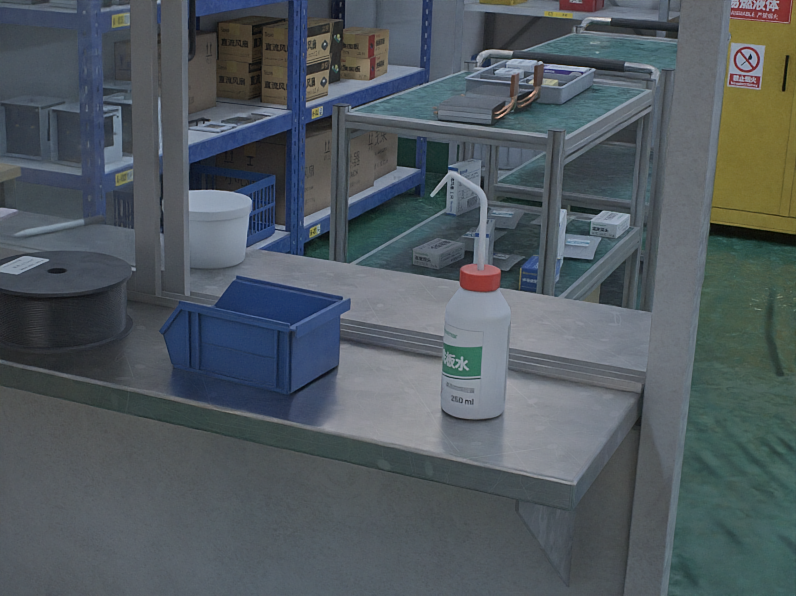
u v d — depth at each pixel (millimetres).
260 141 4965
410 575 1572
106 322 1462
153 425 1662
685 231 1321
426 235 3330
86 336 1447
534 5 5803
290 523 1620
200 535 1680
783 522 3151
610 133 3049
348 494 1576
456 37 5814
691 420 3712
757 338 4380
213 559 1682
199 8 4095
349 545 1595
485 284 1275
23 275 1466
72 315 1432
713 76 1270
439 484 1524
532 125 2860
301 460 1589
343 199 2927
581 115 2995
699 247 1322
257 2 4411
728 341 4342
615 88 3371
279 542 1634
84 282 1451
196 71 4664
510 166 5937
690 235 1320
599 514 1455
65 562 1783
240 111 4746
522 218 3522
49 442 1737
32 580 1816
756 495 3283
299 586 1640
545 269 2794
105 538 1743
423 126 2806
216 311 1358
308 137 5063
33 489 1770
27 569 1814
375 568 1589
